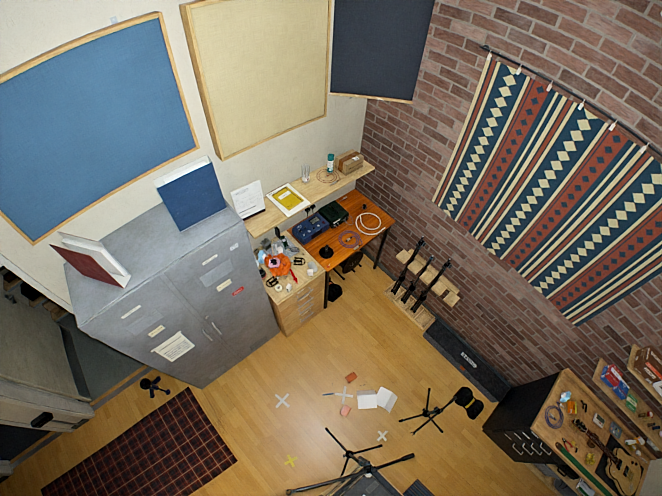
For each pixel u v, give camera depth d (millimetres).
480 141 1613
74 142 905
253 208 1961
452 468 2234
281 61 1354
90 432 2154
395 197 2606
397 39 1512
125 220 1422
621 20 700
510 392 2540
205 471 2128
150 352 1570
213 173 1287
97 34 711
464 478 2171
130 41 816
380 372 2786
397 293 3292
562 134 1184
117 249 1314
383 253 3284
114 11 748
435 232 2442
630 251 1143
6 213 821
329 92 1861
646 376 1172
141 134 1114
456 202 2039
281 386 2662
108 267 1153
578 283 1514
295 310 2540
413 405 2597
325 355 2867
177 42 1012
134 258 1289
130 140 1092
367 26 1462
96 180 1081
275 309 2405
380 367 2816
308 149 2133
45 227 1001
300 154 2112
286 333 2793
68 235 1018
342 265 3224
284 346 2899
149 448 2173
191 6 871
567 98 1071
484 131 1552
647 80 750
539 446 1731
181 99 1140
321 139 2153
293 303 2400
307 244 2542
